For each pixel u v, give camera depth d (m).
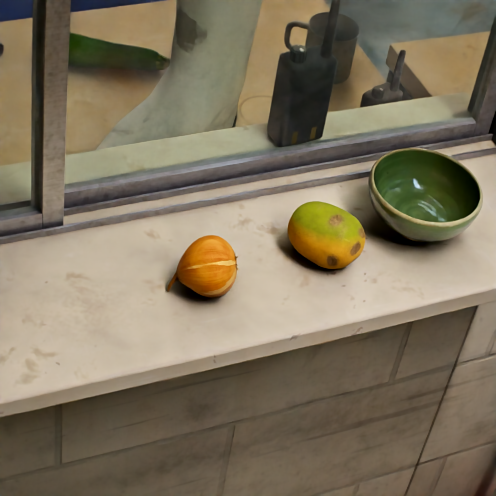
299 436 1.552
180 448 1.463
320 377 1.476
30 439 1.333
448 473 1.801
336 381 1.496
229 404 1.438
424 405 1.627
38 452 1.355
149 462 1.457
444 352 1.552
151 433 1.416
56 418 1.325
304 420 1.530
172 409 1.399
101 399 1.333
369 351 1.479
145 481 1.483
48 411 1.310
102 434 1.379
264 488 1.610
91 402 1.329
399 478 1.747
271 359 1.408
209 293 1.106
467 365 1.599
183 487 1.528
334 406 1.535
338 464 1.645
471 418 1.708
